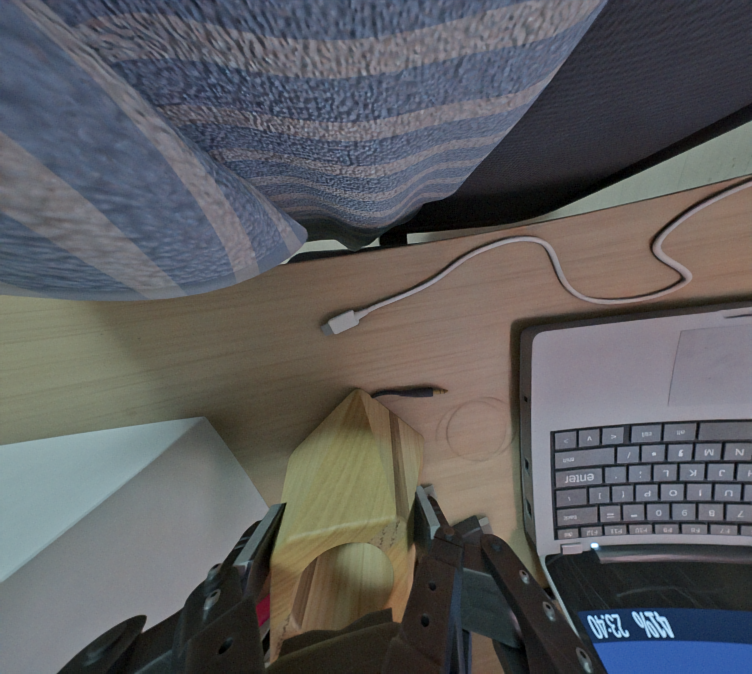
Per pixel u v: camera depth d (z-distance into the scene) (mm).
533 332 174
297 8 58
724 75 136
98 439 157
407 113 85
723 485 216
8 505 127
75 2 68
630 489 211
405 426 188
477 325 180
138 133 51
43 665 107
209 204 64
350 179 118
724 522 227
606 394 189
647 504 216
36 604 107
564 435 192
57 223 52
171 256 67
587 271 180
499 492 224
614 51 104
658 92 134
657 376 189
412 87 77
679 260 186
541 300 181
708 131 183
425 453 204
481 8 64
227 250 77
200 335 157
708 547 230
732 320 182
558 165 189
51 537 112
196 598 87
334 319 159
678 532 227
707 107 159
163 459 143
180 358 159
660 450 204
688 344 184
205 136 107
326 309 162
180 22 66
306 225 231
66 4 68
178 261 70
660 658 193
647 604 207
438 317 174
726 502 222
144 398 163
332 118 84
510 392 199
